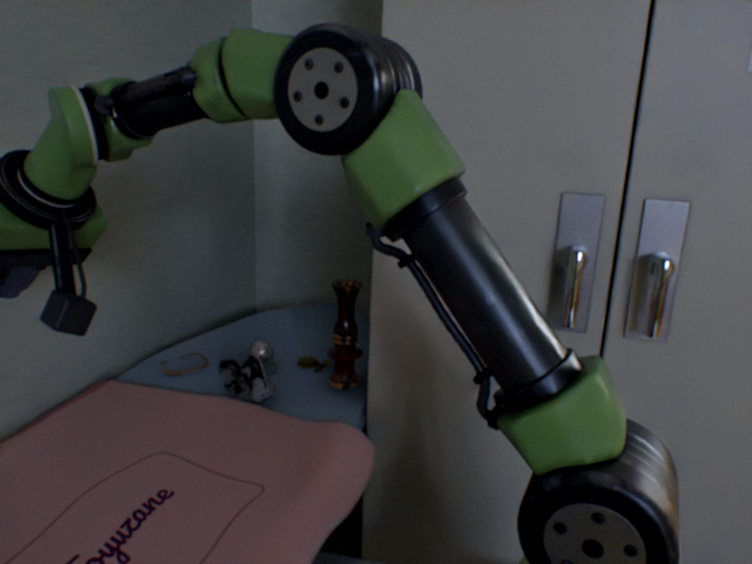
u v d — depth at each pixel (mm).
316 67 300
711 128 542
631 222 579
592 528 285
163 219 894
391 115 301
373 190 305
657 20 533
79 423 650
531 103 576
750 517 619
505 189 602
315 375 795
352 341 743
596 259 596
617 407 304
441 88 594
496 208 609
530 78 571
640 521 276
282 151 1139
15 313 651
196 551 472
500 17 565
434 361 666
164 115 371
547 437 292
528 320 304
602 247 592
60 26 669
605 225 586
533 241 607
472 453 682
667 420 617
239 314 1165
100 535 484
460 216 307
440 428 685
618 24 541
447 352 660
